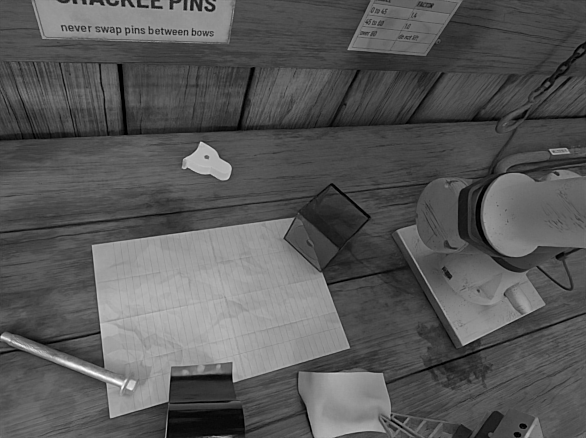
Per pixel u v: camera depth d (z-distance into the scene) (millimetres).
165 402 445
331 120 774
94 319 467
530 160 859
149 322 483
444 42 635
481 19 616
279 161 674
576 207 332
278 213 619
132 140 612
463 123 884
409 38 603
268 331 519
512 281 574
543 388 593
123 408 430
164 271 520
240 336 505
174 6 451
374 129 787
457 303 604
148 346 469
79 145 581
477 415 541
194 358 476
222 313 514
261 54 547
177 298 507
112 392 435
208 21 479
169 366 464
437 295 601
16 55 444
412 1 545
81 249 504
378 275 612
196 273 531
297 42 548
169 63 514
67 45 453
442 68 688
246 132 687
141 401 438
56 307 462
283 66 577
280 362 503
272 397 479
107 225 530
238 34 509
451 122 915
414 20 576
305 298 557
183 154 625
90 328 461
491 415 420
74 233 512
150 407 438
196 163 600
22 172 535
